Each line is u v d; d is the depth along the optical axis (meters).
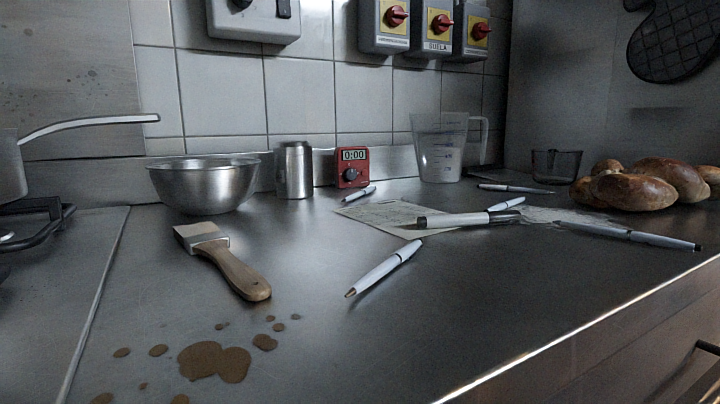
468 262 0.322
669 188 0.468
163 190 0.470
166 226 0.454
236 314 0.237
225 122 0.653
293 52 0.693
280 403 0.159
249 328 0.220
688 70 0.601
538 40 0.856
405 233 0.409
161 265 0.324
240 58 0.646
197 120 0.629
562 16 0.799
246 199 0.525
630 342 0.258
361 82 0.776
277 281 0.287
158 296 0.263
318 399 0.161
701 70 0.603
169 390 0.167
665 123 0.658
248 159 0.591
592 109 0.767
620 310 0.239
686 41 0.592
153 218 0.496
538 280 0.282
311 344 0.203
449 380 0.172
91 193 0.552
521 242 0.374
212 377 0.176
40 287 0.266
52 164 0.522
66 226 0.437
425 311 0.238
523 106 0.913
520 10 0.888
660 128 0.665
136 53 0.568
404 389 0.167
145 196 0.590
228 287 0.277
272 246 0.373
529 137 0.908
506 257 0.332
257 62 0.662
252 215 0.507
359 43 0.743
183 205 0.474
